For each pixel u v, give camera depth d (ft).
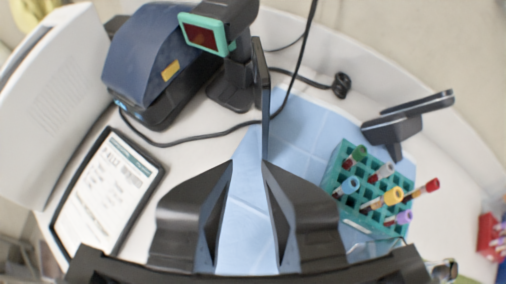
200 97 1.133
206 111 1.088
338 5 0.874
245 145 0.992
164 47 0.711
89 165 0.887
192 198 0.251
